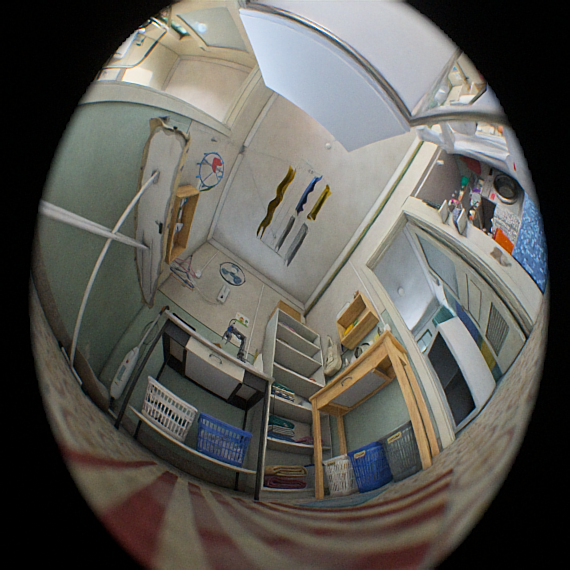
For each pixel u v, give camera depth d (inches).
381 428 37.64
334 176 84.29
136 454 9.27
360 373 40.34
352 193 88.42
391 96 9.90
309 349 87.56
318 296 120.40
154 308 50.95
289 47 10.40
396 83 8.49
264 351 76.05
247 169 83.41
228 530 4.39
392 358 32.36
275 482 33.60
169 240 45.27
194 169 45.44
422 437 16.54
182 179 41.56
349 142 32.32
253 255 111.88
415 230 61.52
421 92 7.47
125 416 21.73
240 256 112.30
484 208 25.03
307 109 30.92
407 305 114.80
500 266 12.28
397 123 13.10
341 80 13.34
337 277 105.82
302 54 11.27
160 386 26.80
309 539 4.46
